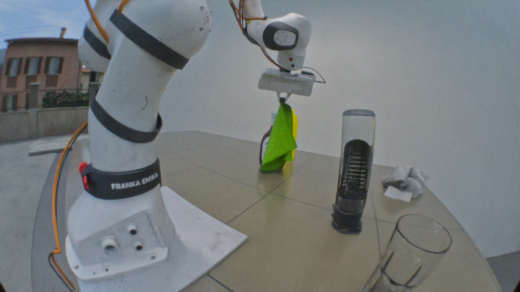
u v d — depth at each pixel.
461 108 0.524
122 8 0.112
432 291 0.079
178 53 0.162
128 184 0.162
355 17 0.846
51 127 2.695
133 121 0.163
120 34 0.119
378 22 0.768
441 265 0.115
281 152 0.608
